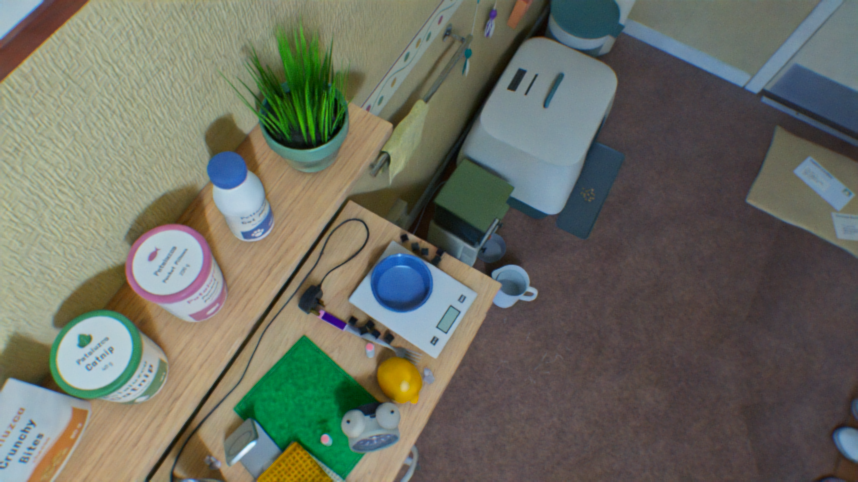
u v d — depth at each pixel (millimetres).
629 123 2326
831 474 1829
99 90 515
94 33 479
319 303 1164
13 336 572
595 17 2050
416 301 1165
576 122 1856
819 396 1925
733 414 1893
